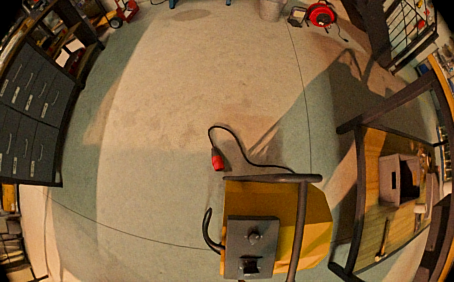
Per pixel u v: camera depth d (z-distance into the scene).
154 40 1.088
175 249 0.772
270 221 0.334
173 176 0.859
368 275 0.672
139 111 0.940
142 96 0.963
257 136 0.908
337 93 0.987
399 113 0.988
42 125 0.587
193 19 1.146
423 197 0.585
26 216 0.688
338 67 1.049
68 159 0.867
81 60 0.913
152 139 0.902
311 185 0.524
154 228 0.795
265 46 1.061
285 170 0.870
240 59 1.025
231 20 1.138
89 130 0.916
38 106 0.514
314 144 0.902
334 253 0.753
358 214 0.613
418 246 0.639
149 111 0.939
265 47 1.059
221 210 0.825
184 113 0.935
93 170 0.856
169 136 0.905
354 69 1.060
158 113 0.936
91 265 0.694
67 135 0.909
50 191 0.800
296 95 0.969
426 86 0.197
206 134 0.909
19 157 0.367
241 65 1.013
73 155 0.875
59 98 0.723
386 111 0.476
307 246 0.356
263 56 1.036
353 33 1.223
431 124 1.009
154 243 0.775
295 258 0.265
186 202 0.831
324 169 0.871
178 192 0.842
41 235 0.676
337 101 0.972
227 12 1.173
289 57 1.043
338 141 0.908
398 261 0.652
